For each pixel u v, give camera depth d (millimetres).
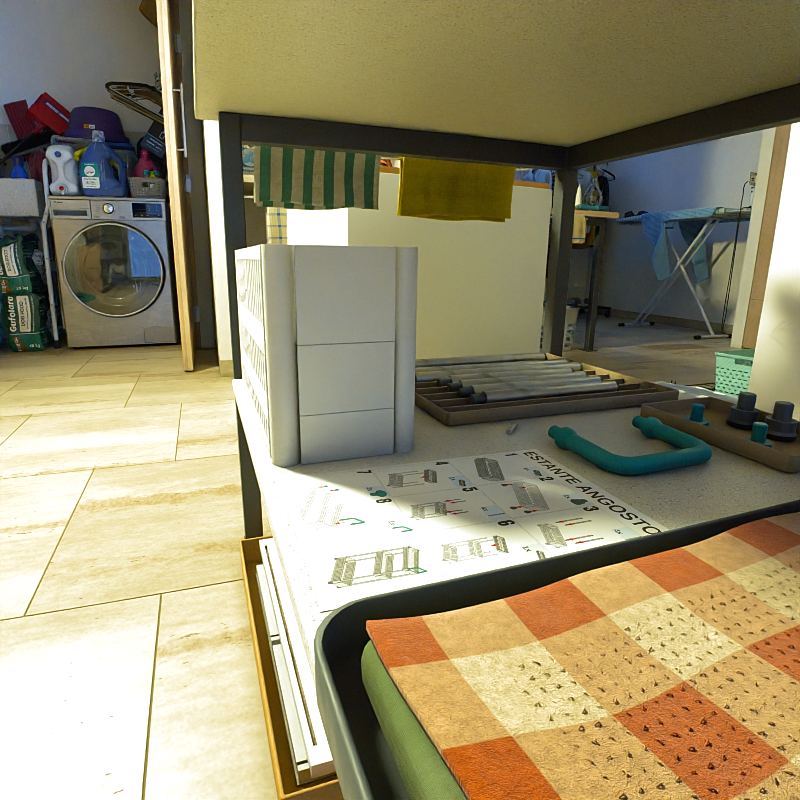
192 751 552
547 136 906
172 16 2495
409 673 201
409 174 995
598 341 3538
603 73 593
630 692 194
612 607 241
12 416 1720
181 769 531
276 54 553
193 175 2843
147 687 636
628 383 849
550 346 1081
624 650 216
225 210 807
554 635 223
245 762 542
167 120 2144
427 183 1011
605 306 5291
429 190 1015
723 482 480
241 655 694
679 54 528
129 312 2985
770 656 212
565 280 1052
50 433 1559
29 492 1163
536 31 487
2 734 561
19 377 2285
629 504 435
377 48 536
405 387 530
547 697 192
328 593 314
